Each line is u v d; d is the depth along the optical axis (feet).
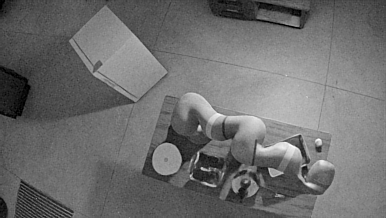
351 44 8.591
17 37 12.349
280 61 9.024
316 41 8.903
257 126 4.362
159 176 6.470
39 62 11.439
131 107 9.800
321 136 5.873
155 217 8.687
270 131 6.165
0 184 10.473
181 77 9.651
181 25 10.160
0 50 12.520
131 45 7.390
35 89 11.113
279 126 6.146
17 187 10.194
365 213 7.219
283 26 9.291
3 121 11.225
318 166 4.005
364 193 7.391
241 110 8.930
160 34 10.262
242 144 4.309
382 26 8.447
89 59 7.308
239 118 4.583
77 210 9.331
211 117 4.836
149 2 10.767
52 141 10.256
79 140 9.973
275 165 4.215
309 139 5.922
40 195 9.839
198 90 9.405
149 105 9.664
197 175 5.535
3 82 9.567
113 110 9.935
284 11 8.974
